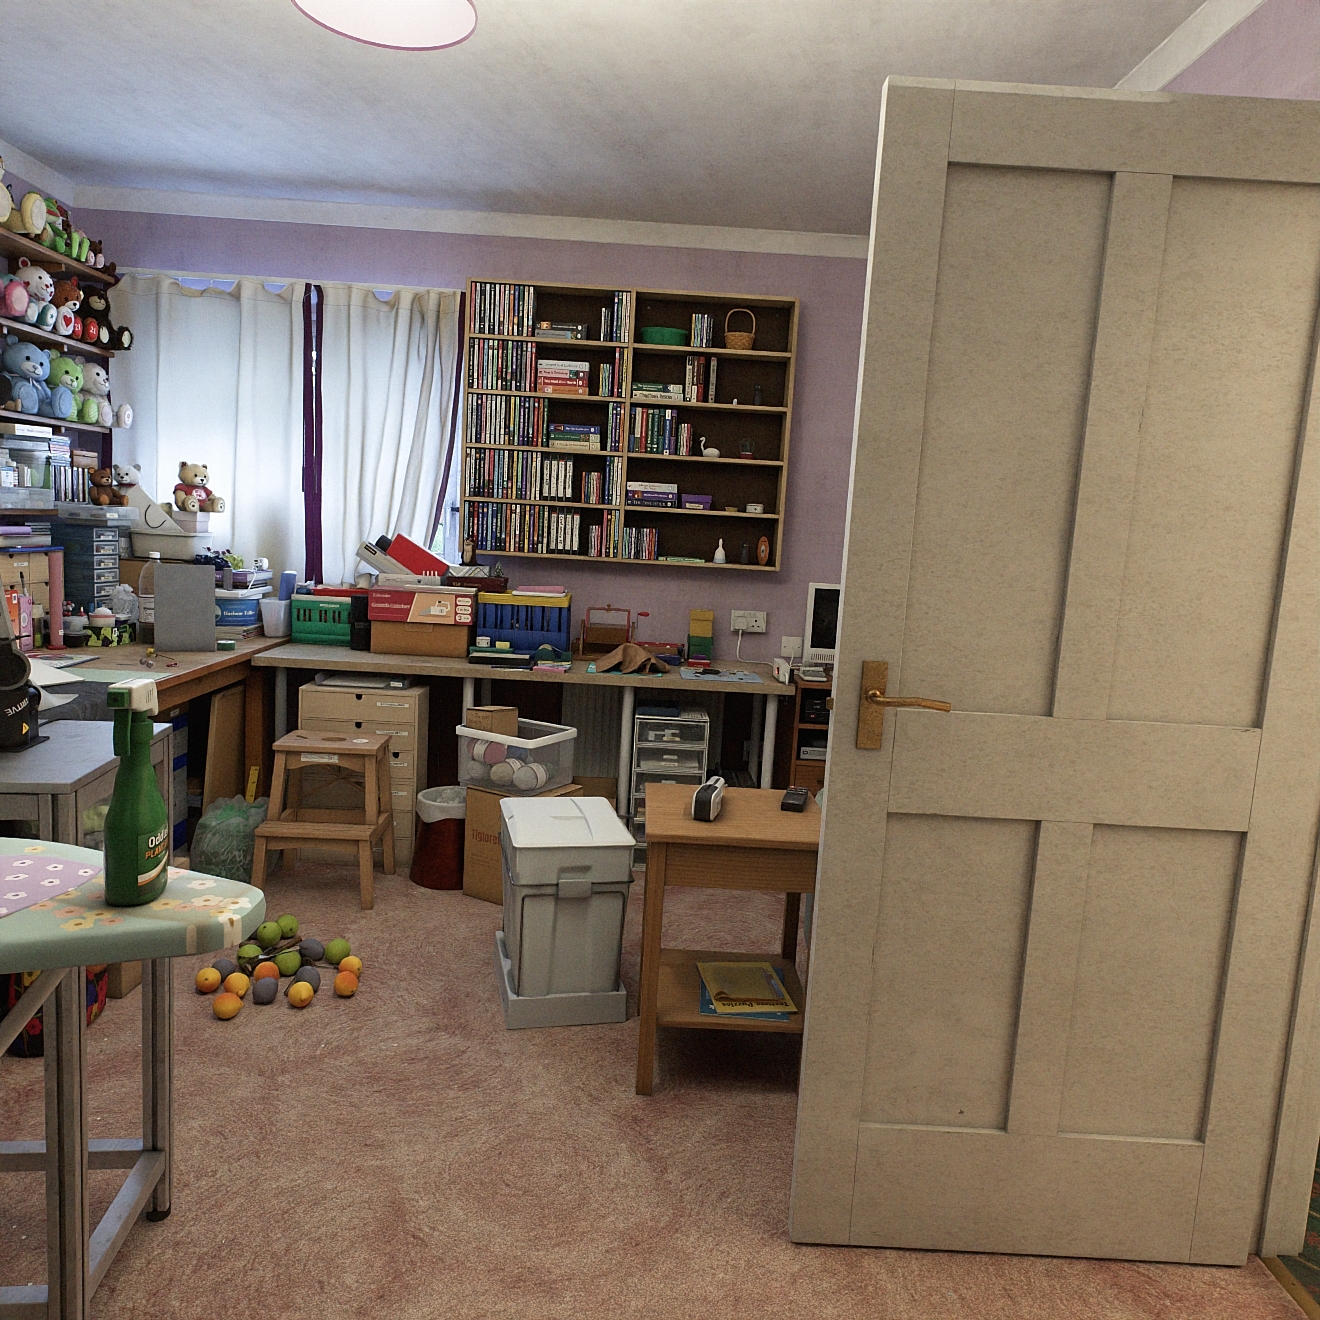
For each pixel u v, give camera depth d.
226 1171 1.975
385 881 3.534
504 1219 1.884
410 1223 1.860
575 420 4.163
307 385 4.034
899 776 1.739
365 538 4.165
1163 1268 1.862
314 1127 2.127
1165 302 1.649
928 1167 1.839
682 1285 1.748
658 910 2.252
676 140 3.159
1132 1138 1.842
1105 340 1.643
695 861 2.243
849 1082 1.815
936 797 1.745
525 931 2.547
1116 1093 1.837
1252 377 1.667
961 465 1.682
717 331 4.120
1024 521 1.695
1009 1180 1.844
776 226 3.994
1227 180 1.623
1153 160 1.606
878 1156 1.835
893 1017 1.814
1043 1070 1.815
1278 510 1.697
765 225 3.989
